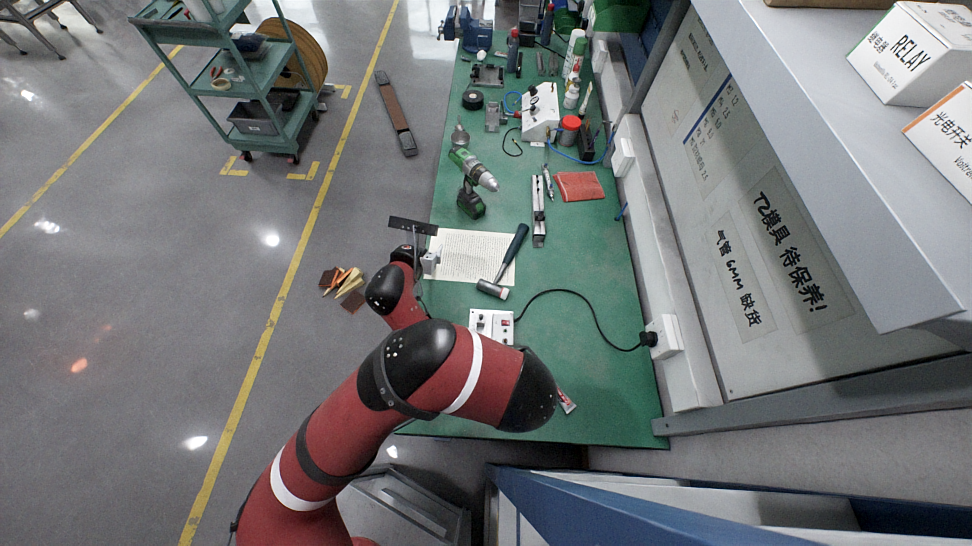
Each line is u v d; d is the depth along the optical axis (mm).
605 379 918
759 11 328
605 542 149
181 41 1722
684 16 877
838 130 239
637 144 1045
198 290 1898
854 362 431
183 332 1775
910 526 377
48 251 1989
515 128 1422
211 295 1885
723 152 692
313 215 2191
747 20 300
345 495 793
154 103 2695
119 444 1511
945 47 224
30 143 2422
